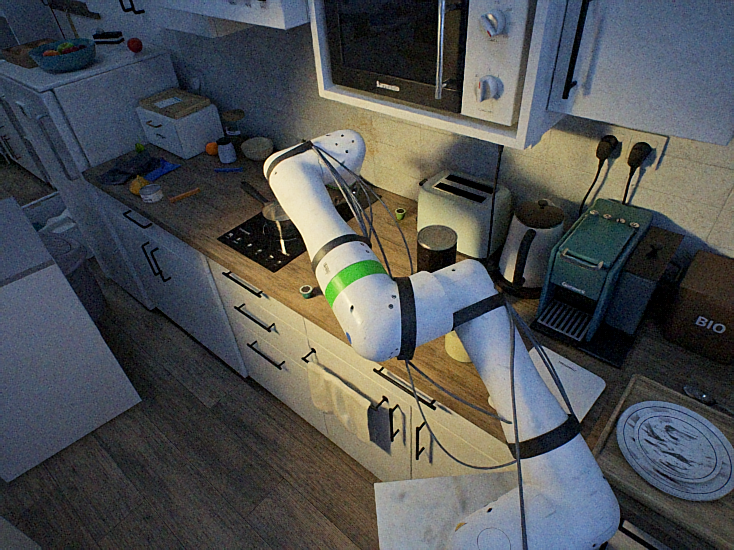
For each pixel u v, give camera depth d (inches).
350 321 32.12
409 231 60.85
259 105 77.95
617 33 28.84
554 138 48.14
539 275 48.72
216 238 62.68
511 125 34.18
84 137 79.15
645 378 40.45
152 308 102.43
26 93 76.55
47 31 115.02
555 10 28.99
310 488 72.53
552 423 31.16
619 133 43.55
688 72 27.59
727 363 42.01
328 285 33.97
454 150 57.02
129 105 82.59
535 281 49.15
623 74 29.78
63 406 76.70
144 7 61.51
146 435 81.51
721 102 27.33
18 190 151.99
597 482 30.31
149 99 82.80
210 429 81.49
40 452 77.83
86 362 75.76
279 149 80.85
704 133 28.65
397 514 39.25
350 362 54.53
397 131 61.34
